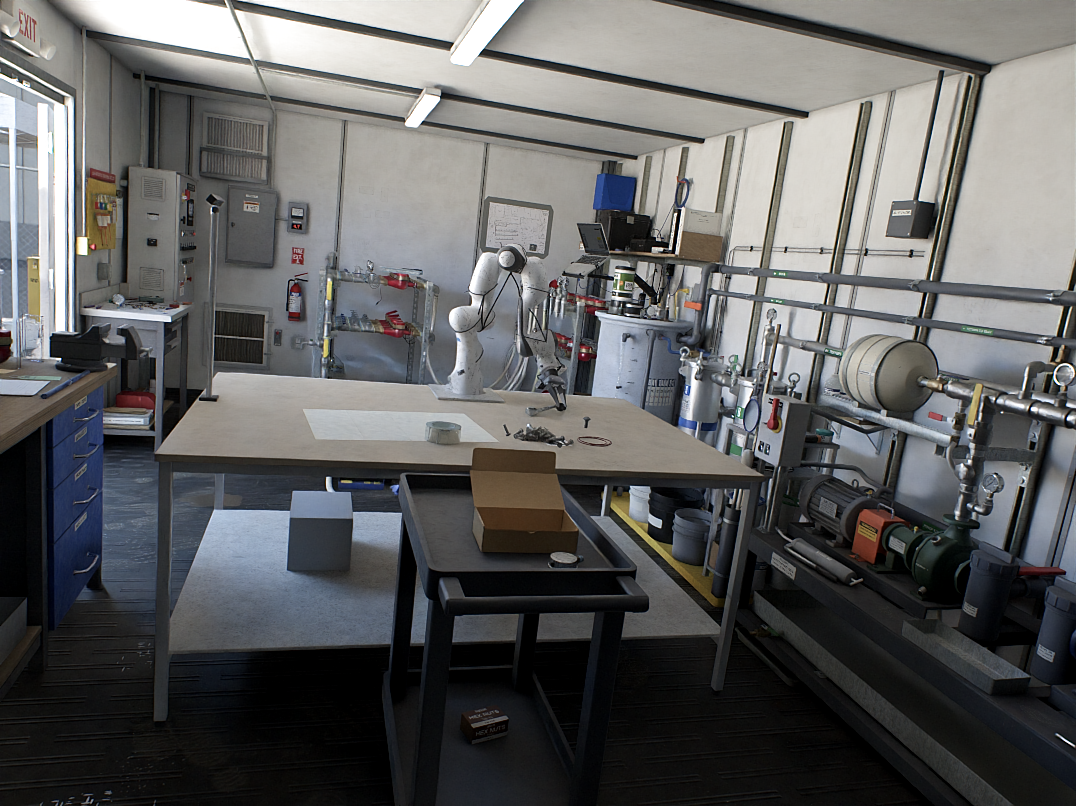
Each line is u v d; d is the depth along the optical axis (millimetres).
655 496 4216
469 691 2276
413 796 1633
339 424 2608
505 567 1680
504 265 3163
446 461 2308
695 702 2689
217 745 2179
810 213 4113
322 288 5669
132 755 2098
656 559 3995
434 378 6474
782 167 4353
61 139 4178
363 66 4339
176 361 6446
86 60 4363
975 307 3039
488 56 3682
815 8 2646
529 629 2269
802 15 2728
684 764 2339
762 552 3113
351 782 2093
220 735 2223
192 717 2288
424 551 1601
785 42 3048
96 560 2719
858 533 2916
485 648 2889
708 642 3146
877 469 3513
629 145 5985
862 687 2594
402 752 1967
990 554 2410
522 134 6061
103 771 2026
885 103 3603
